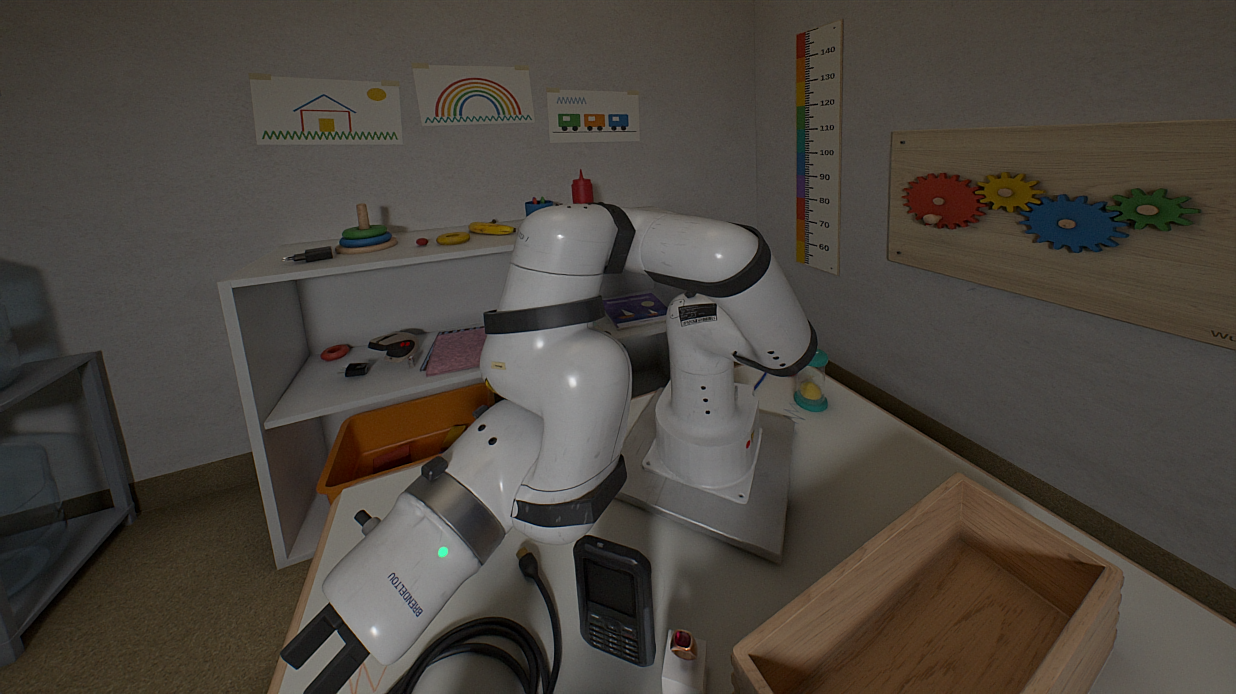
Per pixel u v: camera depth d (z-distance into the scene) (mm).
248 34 910
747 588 373
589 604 324
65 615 716
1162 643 324
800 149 1319
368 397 827
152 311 894
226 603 727
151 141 865
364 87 1006
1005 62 820
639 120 1316
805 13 1251
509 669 321
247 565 793
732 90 1449
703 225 329
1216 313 610
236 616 706
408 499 259
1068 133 735
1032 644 323
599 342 294
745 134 1492
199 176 902
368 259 815
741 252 306
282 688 314
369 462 1022
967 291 927
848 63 1137
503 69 1132
